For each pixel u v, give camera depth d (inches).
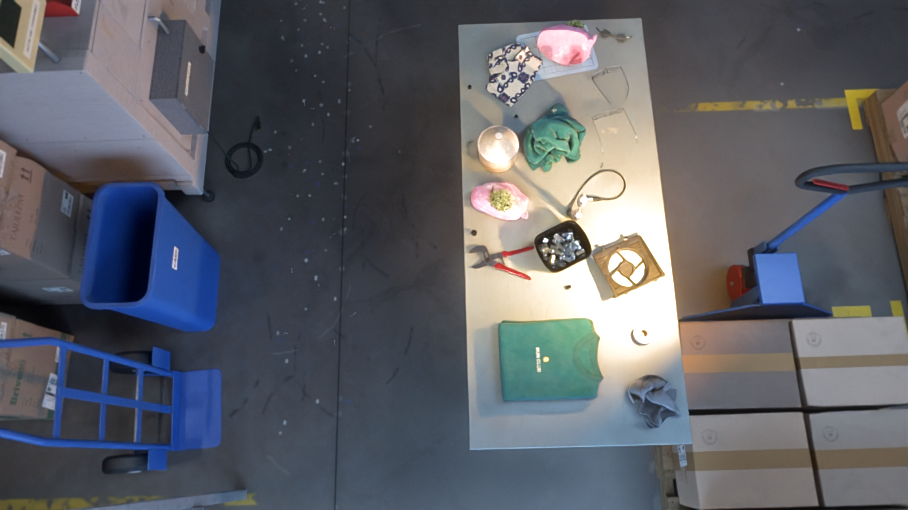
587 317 95.76
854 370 107.00
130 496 120.33
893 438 103.83
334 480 120.22
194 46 110.58
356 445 121.88
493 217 100.55
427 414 123.16
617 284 95.81
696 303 127.87
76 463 122.25
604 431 91.12
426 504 118.63
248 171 138.38
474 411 92.35
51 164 111.87
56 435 88.30
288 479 120.47
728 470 103.10
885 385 106.18
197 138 128.22
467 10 148.38
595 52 108.35
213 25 138.00
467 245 99.37
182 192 137.39
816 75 141.41
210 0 137.26
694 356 108.26
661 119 139.37
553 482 119.15
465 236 99.79
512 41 109.36
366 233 133.75
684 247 131.17
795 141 137.13
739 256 130.35
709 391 106.62
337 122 141.14
